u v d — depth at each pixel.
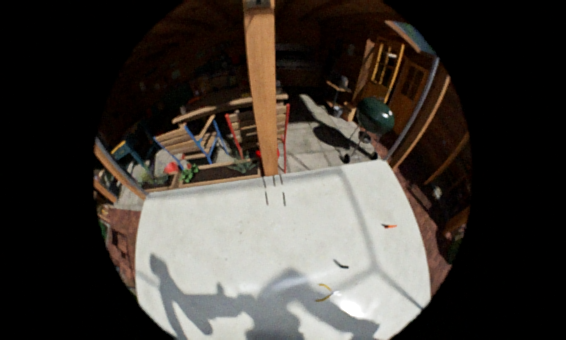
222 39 2.132
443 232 0.733
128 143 0.929
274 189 0.597
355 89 2.021
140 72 1.348
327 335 0.196
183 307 0.215
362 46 1.296
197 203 0.536
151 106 2.711
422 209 1.143
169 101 2.769
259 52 0.354
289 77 3.189
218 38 2.058
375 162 0.713
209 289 0.309
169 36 0.781
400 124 2.160
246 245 0.443
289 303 0.307
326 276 0.367
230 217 0.509
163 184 0.974
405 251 0.358
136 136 1.084
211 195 0.567
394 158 1.384
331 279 0.357
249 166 1.122
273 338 0.202
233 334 0.193
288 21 2.017
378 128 1.109
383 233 0.443
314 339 0.190
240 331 0.210
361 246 0.424
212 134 1.349
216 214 0.512
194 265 0.359
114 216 0.790
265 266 0.397
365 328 0.173
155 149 1.956
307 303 0.304
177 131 0.743
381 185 0.605
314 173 0.654
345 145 1.911
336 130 2.132
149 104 2.637
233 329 0.211
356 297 0.290
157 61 1.597
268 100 0.545
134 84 1.537
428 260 0.636
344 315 0.248
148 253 0.315
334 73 2.466
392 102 2.243
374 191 0.584
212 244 0.430
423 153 1.634
